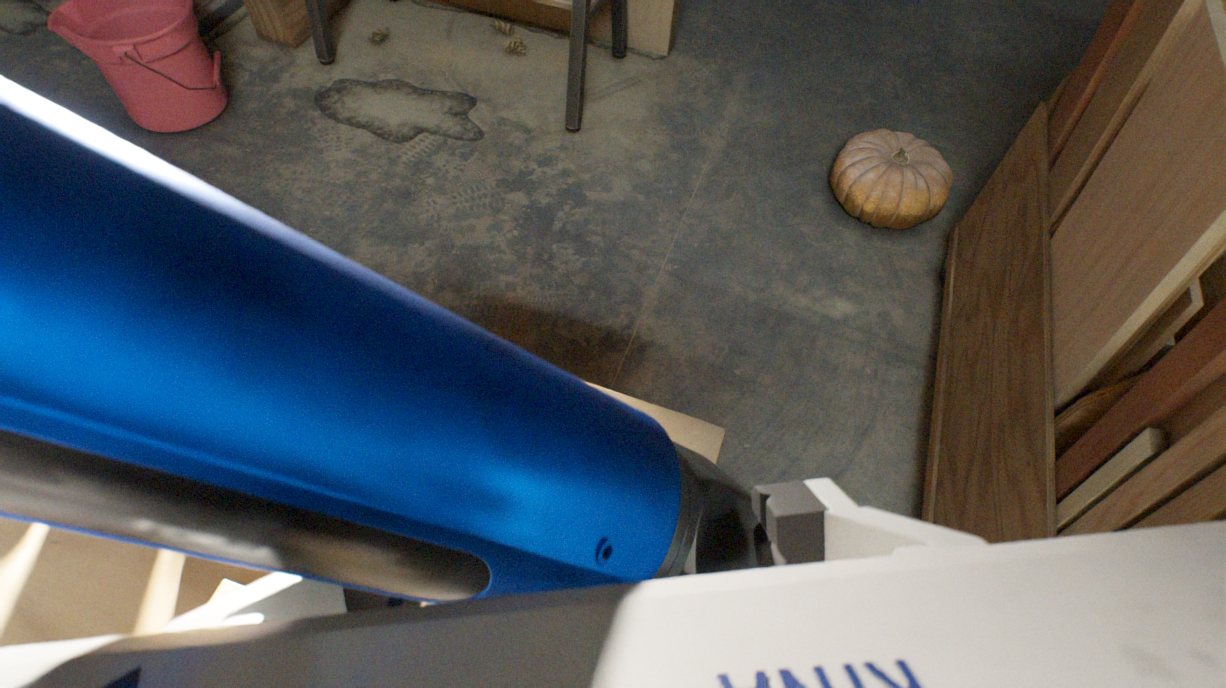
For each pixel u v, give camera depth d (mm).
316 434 76
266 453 73
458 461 87
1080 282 996
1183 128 805
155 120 1923
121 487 68
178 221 70
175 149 1933
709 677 61
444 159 1971
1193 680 56
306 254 82
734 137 2101
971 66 2396
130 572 452
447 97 2135
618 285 1737
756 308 1719
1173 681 56
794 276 1788
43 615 434
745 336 1667
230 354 70
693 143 2073
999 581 72
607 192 1930
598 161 2003
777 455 1488
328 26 2134
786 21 2498
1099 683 56
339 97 2106
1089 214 1027
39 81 2070
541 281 1731
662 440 120
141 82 1823
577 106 2005
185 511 72
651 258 1796
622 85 2221
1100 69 1152
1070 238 1080
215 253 72
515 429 94
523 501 94
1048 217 1206
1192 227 731
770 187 1980
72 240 62
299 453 75
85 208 64
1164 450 702
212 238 72
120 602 441
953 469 1236
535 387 100
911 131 2166
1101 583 70
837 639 65
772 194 1963
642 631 69
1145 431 722
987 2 2657
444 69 2217
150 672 69
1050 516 881
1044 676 58
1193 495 616
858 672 60
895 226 1846
